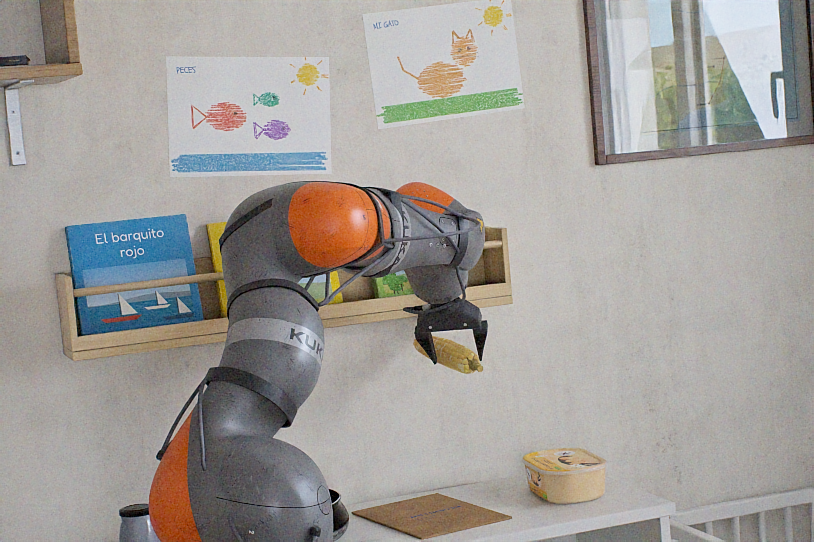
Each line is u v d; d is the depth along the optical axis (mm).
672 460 3190
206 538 2047
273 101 2862
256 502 2025
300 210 2245
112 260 2748
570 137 3072
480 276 3007
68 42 2481
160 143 2796
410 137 2958
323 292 2855
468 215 2597
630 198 3125
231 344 2178
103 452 2792
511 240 3041
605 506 2763
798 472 3296
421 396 2995
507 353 3051
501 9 3006
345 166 2917
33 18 2709
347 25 2903
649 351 3158
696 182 3174
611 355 3129
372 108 2929
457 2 2975
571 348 3098
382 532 2717
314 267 2279
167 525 2071
